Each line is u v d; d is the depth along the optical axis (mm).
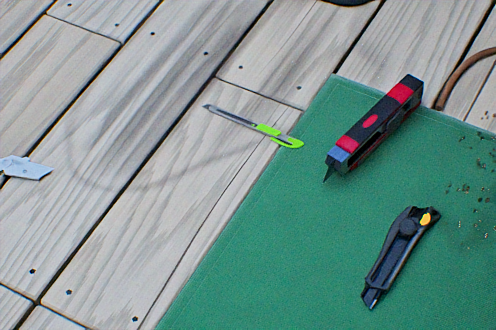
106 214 1302
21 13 1522
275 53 1444
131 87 1417
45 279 1230
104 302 1207
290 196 1288
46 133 1384
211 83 1414
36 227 1278
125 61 1449
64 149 1354
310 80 1409
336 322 1175
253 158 1330
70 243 1261
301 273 1218
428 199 1275
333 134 1347
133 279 1225
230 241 1251
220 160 1330
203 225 1269
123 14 1508
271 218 1269
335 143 1285
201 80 1419
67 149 1354
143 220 1277
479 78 1399
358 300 1191
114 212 1287
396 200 1277
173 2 1519
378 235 1246
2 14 1523
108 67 1443
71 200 1302
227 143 1347
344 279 1210
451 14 1478
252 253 1238
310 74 1416
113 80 1427
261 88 1404
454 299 1185
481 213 1258
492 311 1172
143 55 1454
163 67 1438
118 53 1459
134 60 1449
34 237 1269
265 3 1511
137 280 1224
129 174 1324
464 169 1302
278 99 1393
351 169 1300
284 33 1468
